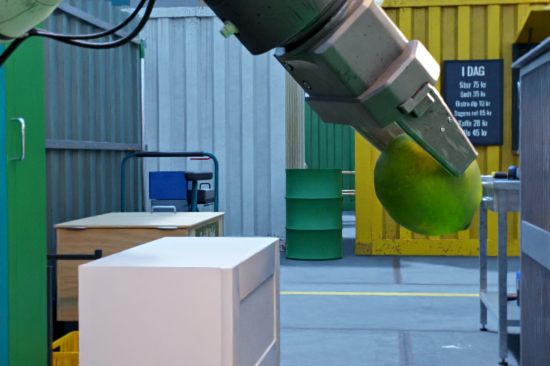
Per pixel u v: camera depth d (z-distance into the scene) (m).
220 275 2.109
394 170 0.627
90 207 5.166
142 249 2.527
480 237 5.513
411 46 0.587
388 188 0.632
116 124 5.738
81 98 5.098
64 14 4.766
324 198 9.218
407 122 0.595
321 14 0.582
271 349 2.687
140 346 2.140
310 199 9.212
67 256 3.827
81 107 5.097
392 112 0.581
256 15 0.572
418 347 5.051
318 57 0.581
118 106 5.741
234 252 2.426
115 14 5.721
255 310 2.454
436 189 0.618
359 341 5.217
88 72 5.144
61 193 4.758
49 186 4.563
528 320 3.684
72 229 4.168
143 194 6.060
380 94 0.575
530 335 3.638
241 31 0.589
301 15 0.568
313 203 9.218
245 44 0.600
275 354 2.765
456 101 9.585
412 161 0.622
